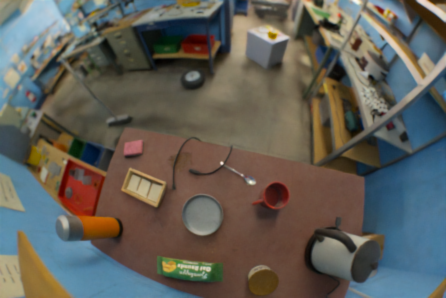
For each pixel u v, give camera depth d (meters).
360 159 0.962
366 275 0.201
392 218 0.674
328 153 1.364
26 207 0.264
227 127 1.611
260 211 0.481
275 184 0.446
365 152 0.982
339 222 0.417
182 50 1.768
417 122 0.533
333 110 1.116
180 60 2.037
